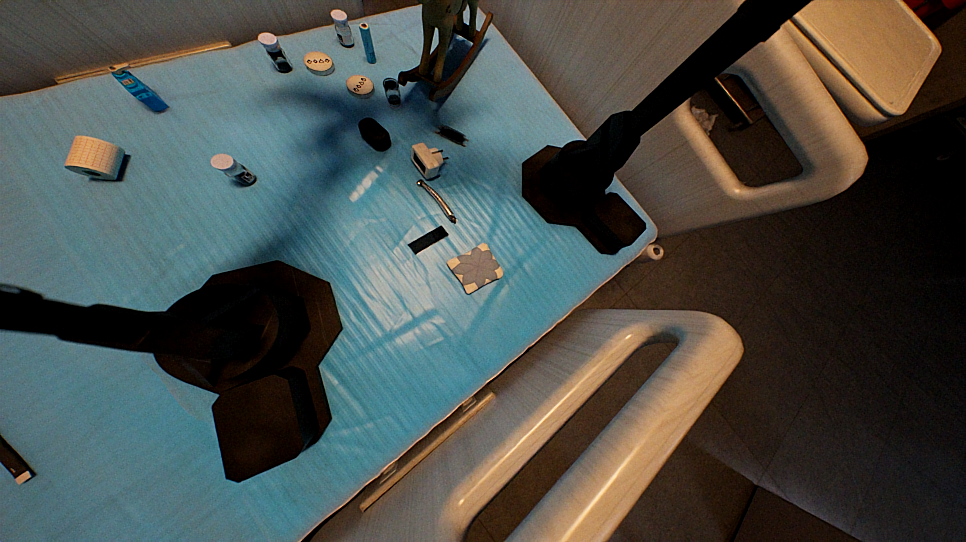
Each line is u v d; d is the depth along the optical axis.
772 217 1.645
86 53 0.390
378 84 0.489
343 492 0.341
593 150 0.415
